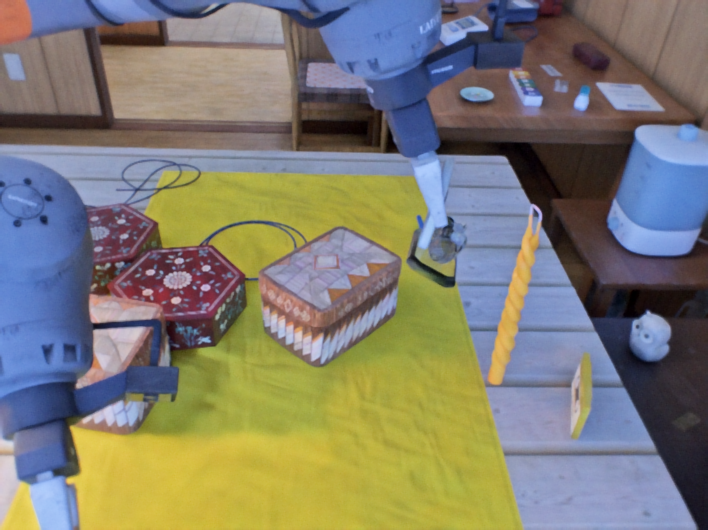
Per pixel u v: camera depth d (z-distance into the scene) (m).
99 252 0.999
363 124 3.183
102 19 0.538
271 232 1.186
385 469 0.768
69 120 3.114
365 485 0.748
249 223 1.205
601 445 0.811
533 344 0.962
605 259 1.473
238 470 0.758
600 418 0.848
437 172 0.539
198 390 0.859
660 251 1.470
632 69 1.976
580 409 0.794
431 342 0.956
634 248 1.482
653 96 1.786
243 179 1.351
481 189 1.357
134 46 4.234
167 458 0.768
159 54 4.120
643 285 1.407
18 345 0.461
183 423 0.813
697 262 1.477
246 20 4.855
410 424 0.826
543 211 2.657
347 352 0.931
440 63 0.530
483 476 0.765
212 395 0.853
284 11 0.510
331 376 0.890
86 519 0.699
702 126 1.667
